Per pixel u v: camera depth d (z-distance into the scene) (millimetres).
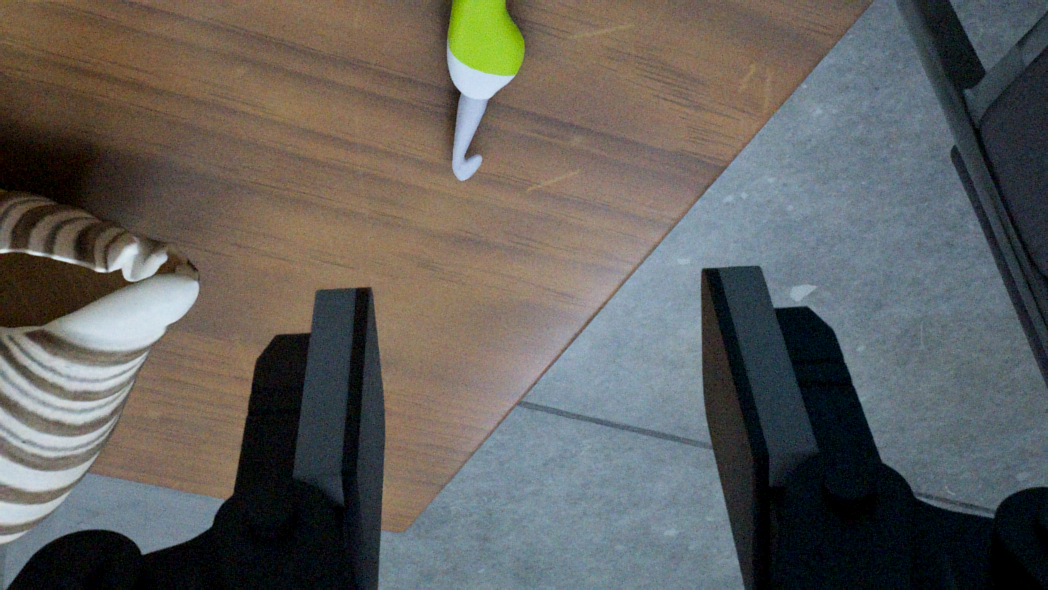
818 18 383
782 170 1516
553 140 405
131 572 160
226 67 382
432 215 422
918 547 160
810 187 1534
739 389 178
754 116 404
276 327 449
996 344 1723
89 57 377
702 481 1868
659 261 1595
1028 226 959
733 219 1559
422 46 381
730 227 1567
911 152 1510
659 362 1707
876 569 151
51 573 161
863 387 1761
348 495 172
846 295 1650
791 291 1640
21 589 159
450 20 369
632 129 404
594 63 388
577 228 429
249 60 381
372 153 404
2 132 392
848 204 1554
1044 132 962
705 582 2025
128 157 400
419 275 438
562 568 1980
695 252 1589
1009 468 1889
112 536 165
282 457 181
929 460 1867
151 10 368
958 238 1599
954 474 1891
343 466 172
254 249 426
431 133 401
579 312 453
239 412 475
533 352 464
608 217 426
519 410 1751
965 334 1707
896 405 1788
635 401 1752
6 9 366
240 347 454
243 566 159
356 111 394
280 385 193
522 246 432
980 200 998
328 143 401
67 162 400
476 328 455
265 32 375
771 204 1547
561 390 1730
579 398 1742
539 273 440
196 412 474
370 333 199
